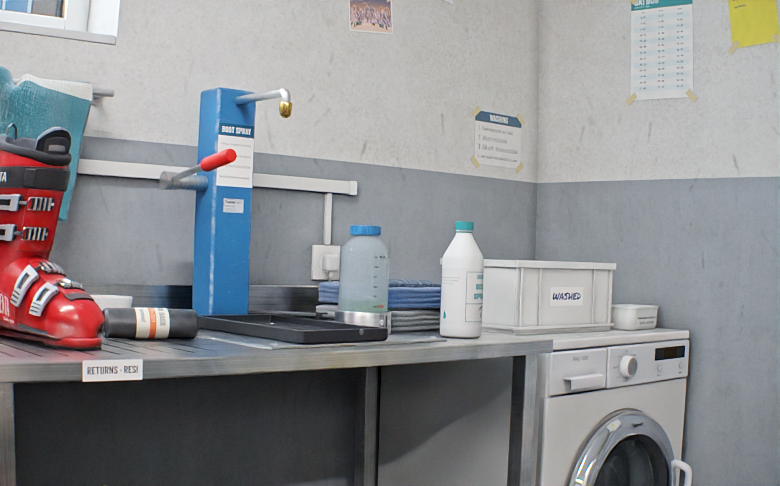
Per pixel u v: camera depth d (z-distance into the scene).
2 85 1.807
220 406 2.263
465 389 2.346
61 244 1.992
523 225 2.966
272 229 2.359
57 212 1.616
